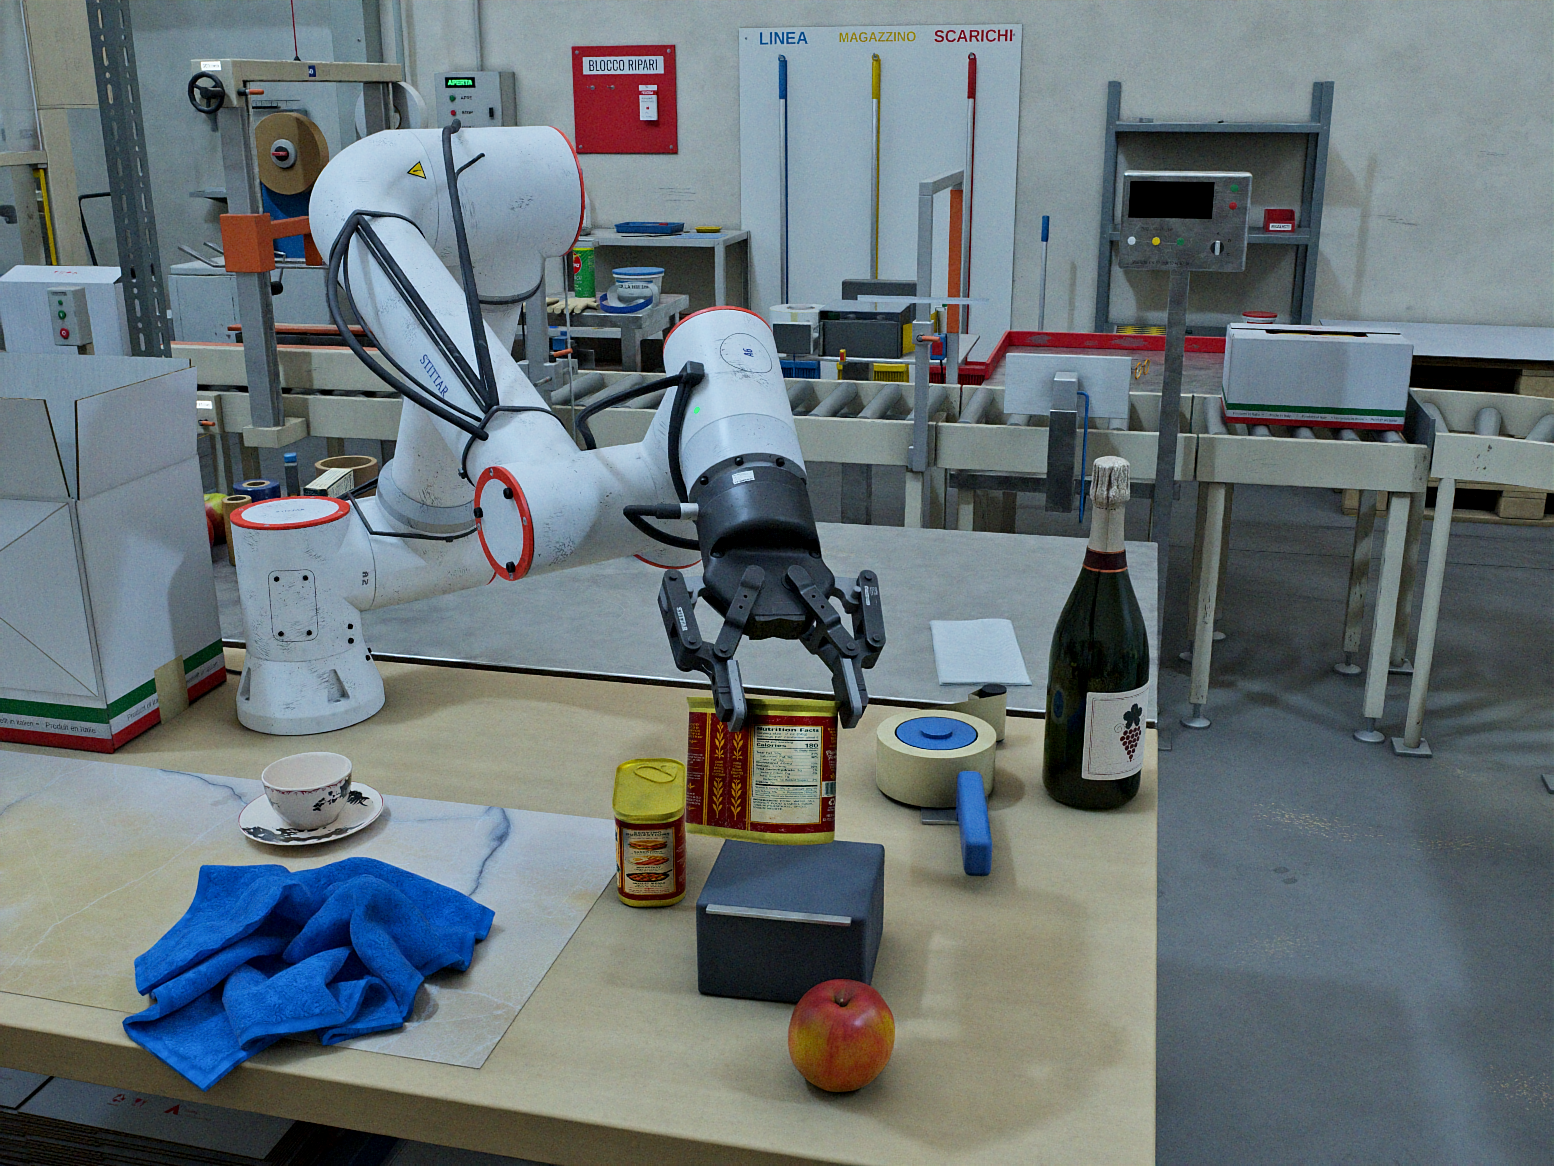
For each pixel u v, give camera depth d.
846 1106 0.940
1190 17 5.745
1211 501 3.425
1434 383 5.482
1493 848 3.005
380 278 1.137
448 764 1.426
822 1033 0.924
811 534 0.932
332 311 1.054
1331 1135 2.180
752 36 6.147
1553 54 5.487
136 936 1.132
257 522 1.455
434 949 1.061
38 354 1.573
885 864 1.236
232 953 1.045
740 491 0.928
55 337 3.905
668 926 1.146
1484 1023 2.438
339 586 1.487
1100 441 3.432
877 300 3.409
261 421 3.788
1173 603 4.467
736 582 0.912
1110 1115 0.929
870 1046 0.929
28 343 4.219
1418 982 2.554
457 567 1.563
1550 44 5.480
